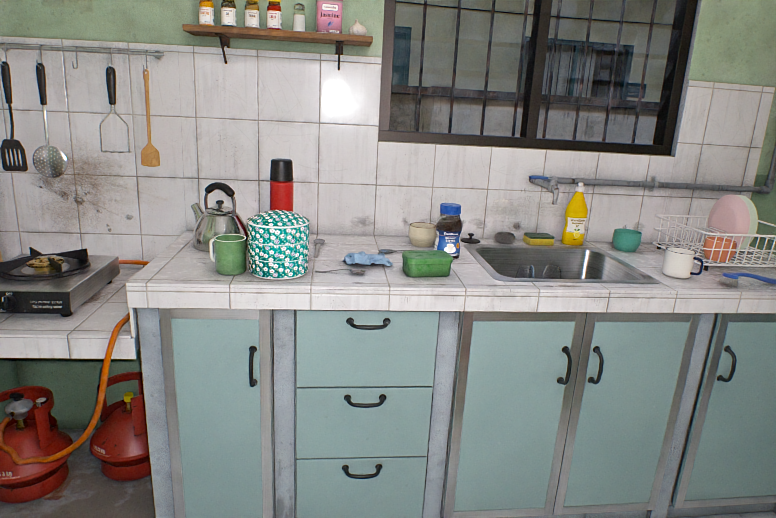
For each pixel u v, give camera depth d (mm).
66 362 1908
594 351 1484
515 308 1411
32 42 1607
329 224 1866
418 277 1449
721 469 1660
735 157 1962
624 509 1658
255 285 1317
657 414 1573
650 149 1947
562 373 1497
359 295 1354
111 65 1650
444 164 1852
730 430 1621
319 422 1455
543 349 1469
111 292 1597
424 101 3348
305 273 1429
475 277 1477
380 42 1727
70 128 1687
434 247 1658
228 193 1581
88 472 1753
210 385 1390
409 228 1780
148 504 1633
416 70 6082
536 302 1413
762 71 1891
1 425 1515
